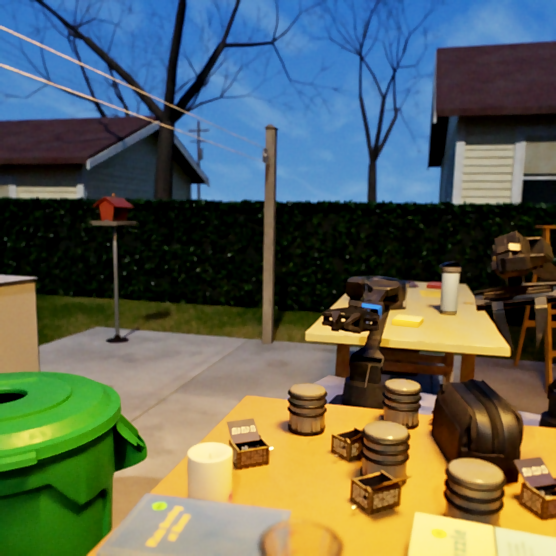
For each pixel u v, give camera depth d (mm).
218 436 1140
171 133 9143
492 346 1950
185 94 9324
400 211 6400
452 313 2561
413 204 6378
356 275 6699
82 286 7740
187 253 7197
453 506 790
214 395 3641
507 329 980
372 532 801
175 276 7279
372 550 758
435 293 3320
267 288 5074
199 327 5701
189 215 7141
